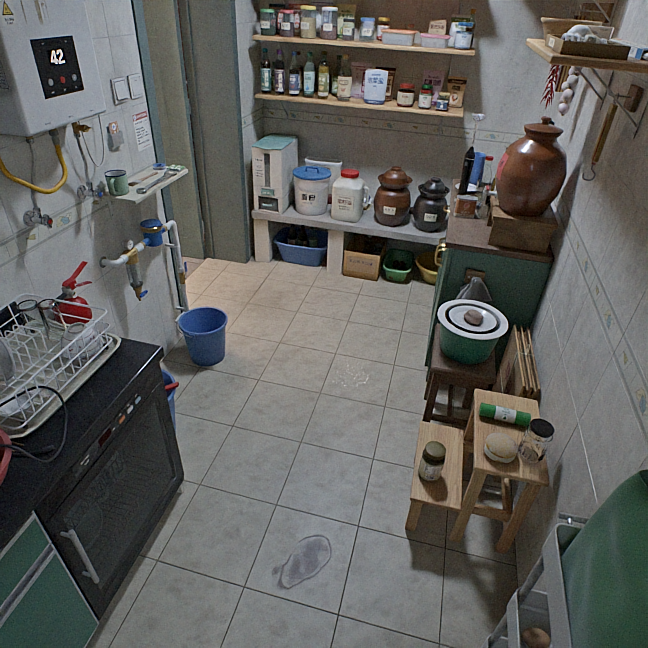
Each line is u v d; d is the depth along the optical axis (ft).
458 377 6.271
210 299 9.928
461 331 5.966
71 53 4.483
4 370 4.046
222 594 5.111
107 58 5.629
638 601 1.935
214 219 10.781
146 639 4.712
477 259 6.617
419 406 7.607
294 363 8.350
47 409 3.951
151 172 6.718
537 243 6.388
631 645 1.879
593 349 4.432
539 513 5.069
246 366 8.229
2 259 4.731
